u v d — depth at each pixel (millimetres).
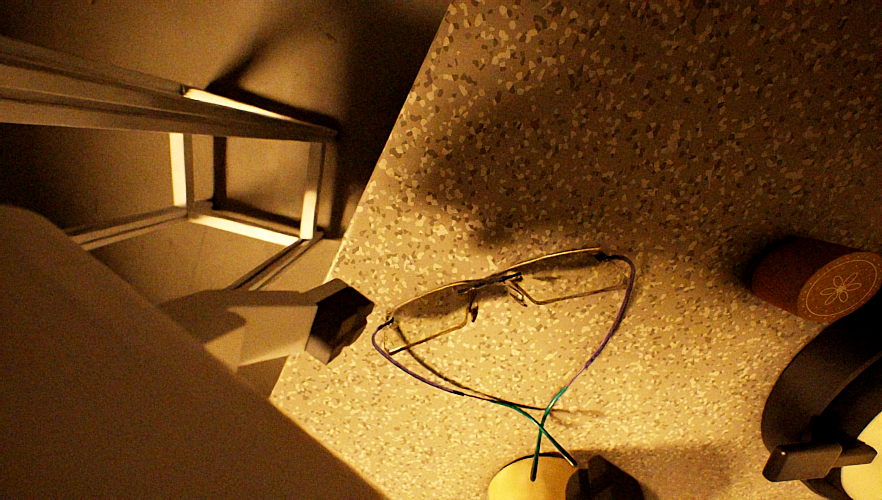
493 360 167
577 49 108
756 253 143
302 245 885
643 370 172
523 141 121
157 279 1127
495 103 115
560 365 169
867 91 116
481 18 104
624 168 126
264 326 70
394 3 807
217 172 975
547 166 125
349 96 894
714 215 135
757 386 178
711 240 140
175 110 336
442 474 207
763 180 129
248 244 1077
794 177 128
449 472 206
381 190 127
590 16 104
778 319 159
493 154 122
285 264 773
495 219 134
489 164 124
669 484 217
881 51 110
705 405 184
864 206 134
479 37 106
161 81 704
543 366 169
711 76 113
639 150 123
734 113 118
